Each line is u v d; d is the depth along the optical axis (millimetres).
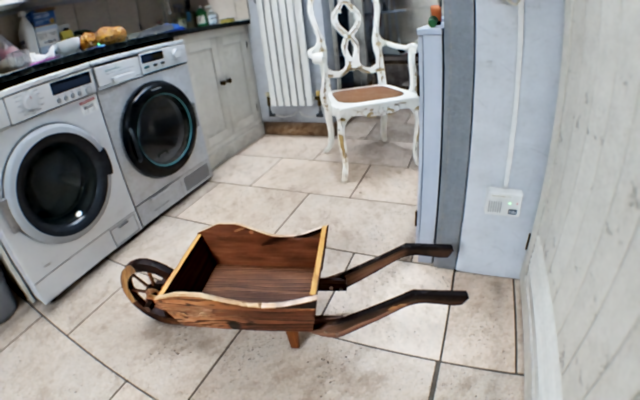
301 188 1834
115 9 1911
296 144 2445
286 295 915
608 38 412
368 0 3028
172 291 841
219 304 762
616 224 382
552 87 764
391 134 2428
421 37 863
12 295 1118
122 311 1112
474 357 827
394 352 891
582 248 502
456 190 1013
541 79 769
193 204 1803
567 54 627
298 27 2115
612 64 406
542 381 555
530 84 787
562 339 513
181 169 1812
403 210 1533
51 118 1098
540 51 739
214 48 2089
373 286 1135
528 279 883
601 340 361
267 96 2486
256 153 2377
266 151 2389
